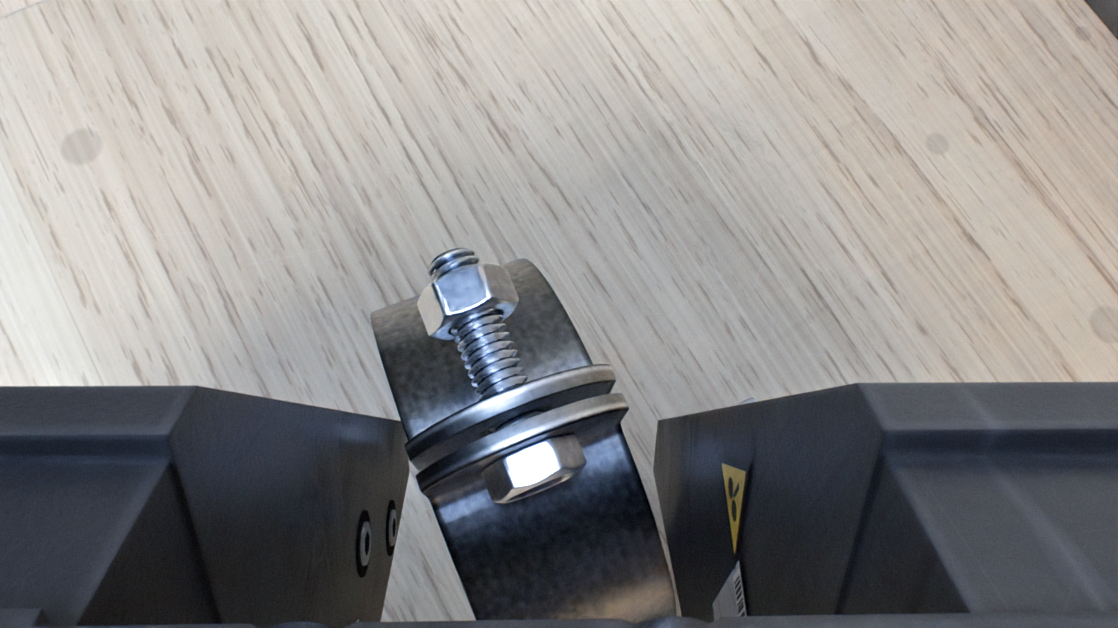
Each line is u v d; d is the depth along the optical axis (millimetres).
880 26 267
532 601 132
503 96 253
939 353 237
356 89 250
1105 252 249
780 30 265
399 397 134
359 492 104
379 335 146
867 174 252
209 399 56
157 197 237
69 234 233
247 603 63
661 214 245
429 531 216
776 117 256
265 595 68
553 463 113
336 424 92
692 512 112
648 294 237
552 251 239
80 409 51
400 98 250
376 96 250
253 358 226
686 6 265
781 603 72
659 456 141
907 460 52
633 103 254
